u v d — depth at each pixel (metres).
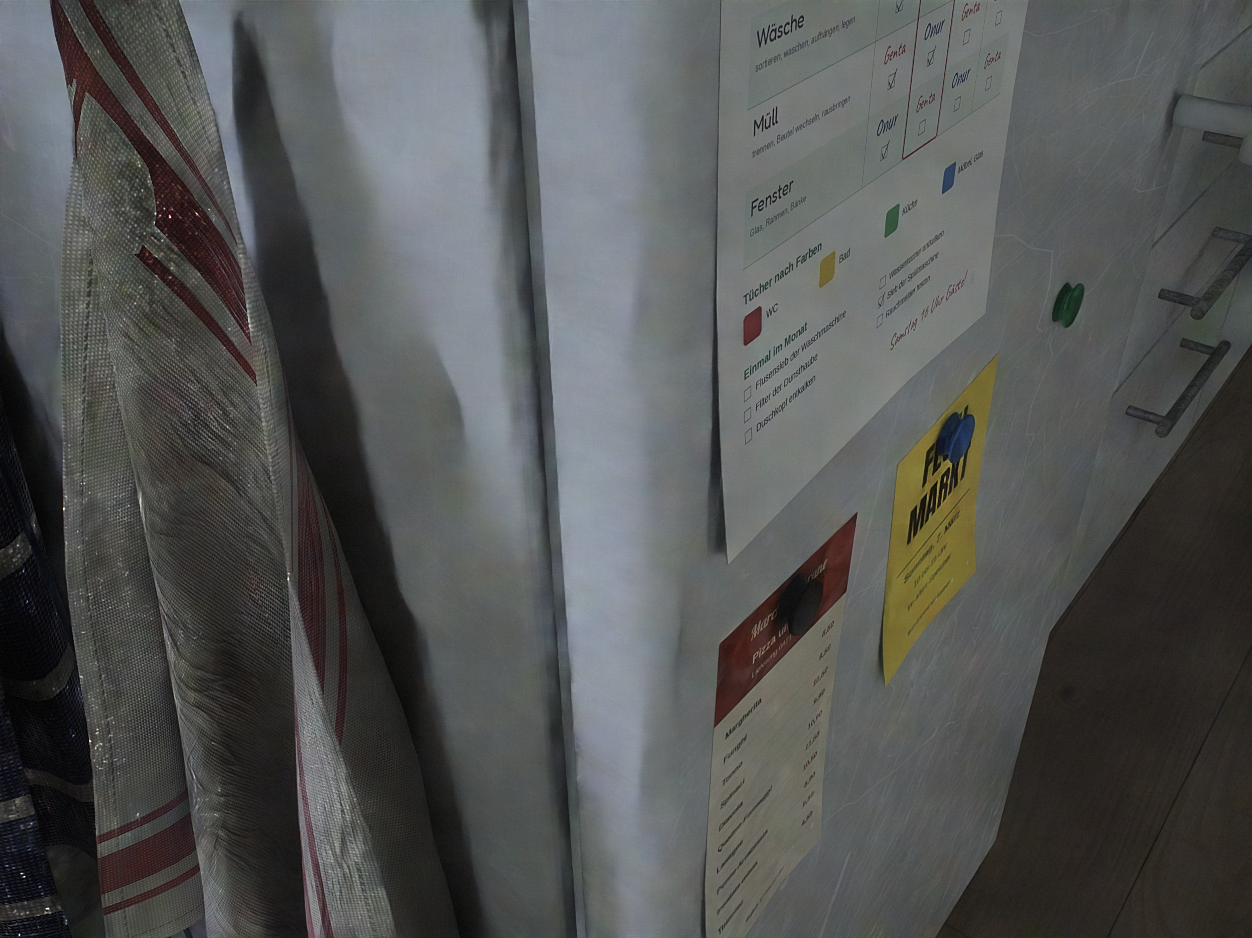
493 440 0.401
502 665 0.470
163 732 0.520
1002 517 0.711
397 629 0.512
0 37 0.480
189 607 0.444
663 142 0.301
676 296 0.329
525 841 0.532
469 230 0.357
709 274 0.337
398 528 0.470
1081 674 1.379
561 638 0.456
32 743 0.739
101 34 0.346
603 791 0.468
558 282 0.344
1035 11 0.465
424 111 0.345
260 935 0.529
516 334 0.374
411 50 0.336
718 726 0.464
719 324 0.350
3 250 0.579
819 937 0.715
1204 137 0.969
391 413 0.433
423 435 0.427
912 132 0.412
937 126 0.428
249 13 0.374
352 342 0.427
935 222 0.457
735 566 0.424
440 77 0.334
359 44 0.349
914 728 0.721
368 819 0.535
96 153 0.359
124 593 0.482
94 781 0.494
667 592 0.391
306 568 0.449
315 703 0.427
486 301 0.368
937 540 0.616
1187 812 1.220
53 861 1.032
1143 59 0.606
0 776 0.661
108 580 0.472
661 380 0.343
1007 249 0.541
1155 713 1.329
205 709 0.464
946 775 0.846
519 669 0.463
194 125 0.365
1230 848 1.184
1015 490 0.713
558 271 0.342
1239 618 1.451
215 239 0.400
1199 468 1.705
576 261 0.335
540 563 0.432
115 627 0.480
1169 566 1.532
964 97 0.438
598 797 0.472
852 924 0.773
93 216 0.365
